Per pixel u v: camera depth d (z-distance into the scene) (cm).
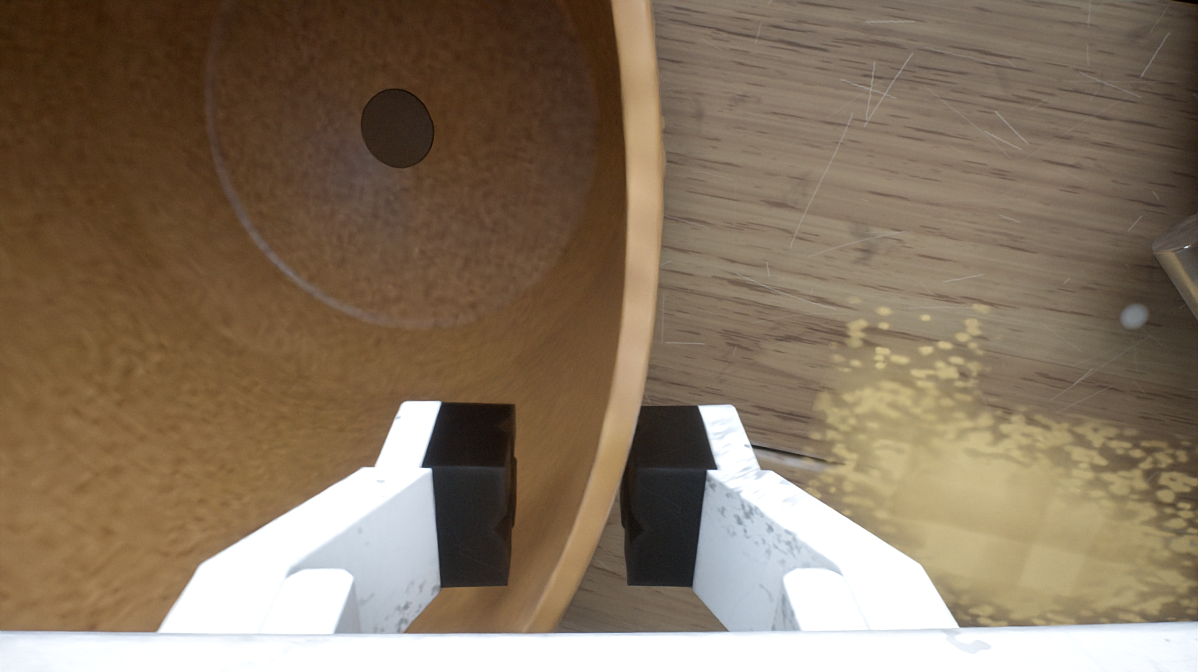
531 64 20.7
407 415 8.8
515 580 9.1
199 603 5.8
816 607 6.1
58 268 18.8
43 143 18.8
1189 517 22.4
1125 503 22.7
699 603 26.2
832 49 20.0
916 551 24.2
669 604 26.4
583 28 19.9
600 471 6.4
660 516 8.4
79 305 18.9
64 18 18.4
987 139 20.1
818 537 6.9
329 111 22.1
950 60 19.6
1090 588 23.7
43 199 18.8
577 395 13.3
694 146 21.4
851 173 20.9
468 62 21.0
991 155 20.2
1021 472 22.8
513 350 21.2
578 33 20.2
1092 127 19.6
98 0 19.0
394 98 21.6
